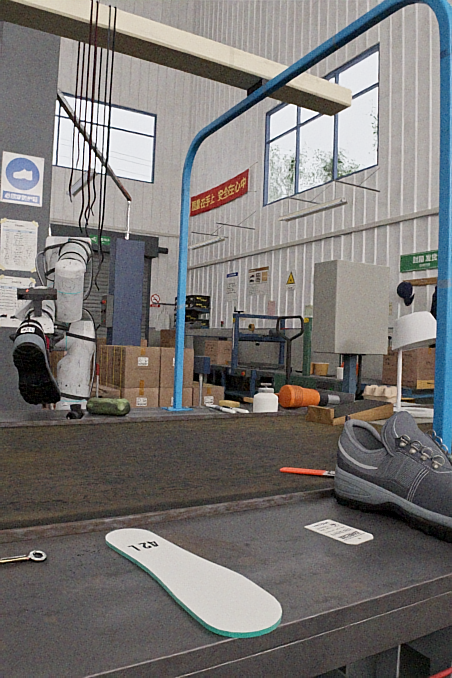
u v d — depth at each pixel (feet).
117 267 19.363
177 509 2.356
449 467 2.319
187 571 1.770
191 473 3.166
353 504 2.558
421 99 19.121
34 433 4.226
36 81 10.377
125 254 19.509
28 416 5.085
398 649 1.822
